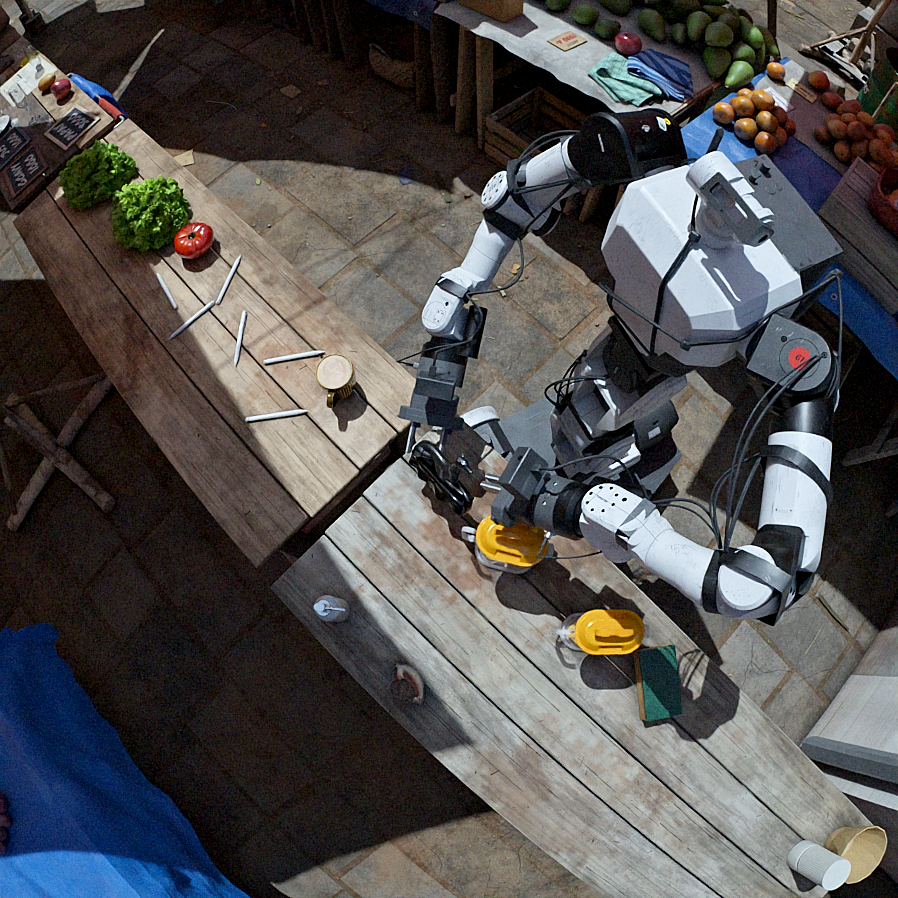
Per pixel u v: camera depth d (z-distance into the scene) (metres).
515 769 1.160
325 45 2.650
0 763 1.222
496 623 1.235
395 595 1.249
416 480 1.306
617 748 1.168
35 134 1.656
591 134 0.815
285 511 1.322
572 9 1.749
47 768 1.257
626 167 0.799
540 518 0.964
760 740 1.161
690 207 0.756
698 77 1.661
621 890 1.082
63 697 1.579
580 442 1.465
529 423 1.979
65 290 1.475
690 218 0.751
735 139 1.587
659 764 1.156
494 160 2.437
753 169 0.780
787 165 1.569
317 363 1.404
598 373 1.251
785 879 1.064
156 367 1.408
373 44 2.310
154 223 1.433
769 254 0.740
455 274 1.109
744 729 1.169
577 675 1.207
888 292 1.388
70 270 1.492
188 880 1.352
